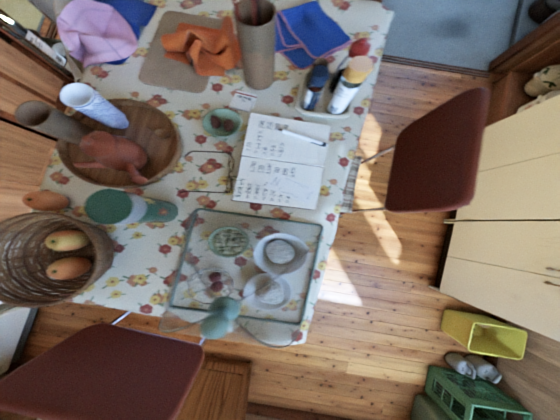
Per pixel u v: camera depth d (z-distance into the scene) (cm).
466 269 85.9
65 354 31.6
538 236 66.2
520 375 87.0
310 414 97.5
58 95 96.1
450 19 113.7
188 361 35.3
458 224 95.5
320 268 34.5
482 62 112.0
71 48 33.5
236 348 100.7
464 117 28.5
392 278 103.6
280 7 37.5
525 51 98.2
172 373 32.3
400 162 40.0
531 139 76.0
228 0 37.5
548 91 94.4
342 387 99.8
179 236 34.7
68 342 33.8
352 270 103.7
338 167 35.1
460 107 29.5
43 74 88.7
